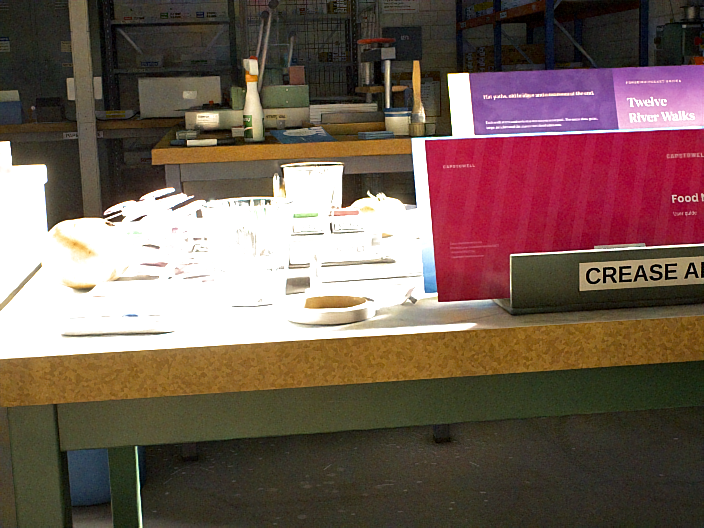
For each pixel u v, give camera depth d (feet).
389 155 9.764
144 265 3.988
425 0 28.857
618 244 3.316
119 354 2.858
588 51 25.130
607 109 3.669
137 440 3.009
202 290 3.664
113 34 28.021
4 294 4.119
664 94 3.700
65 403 2.969
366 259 4.087
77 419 2.980
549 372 3.127
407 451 10.015
